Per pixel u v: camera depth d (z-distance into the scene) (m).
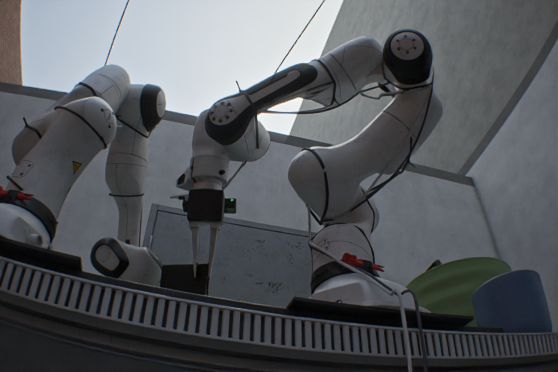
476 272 0.967
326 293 0.715
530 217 2.529
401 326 0.619
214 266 2.181
